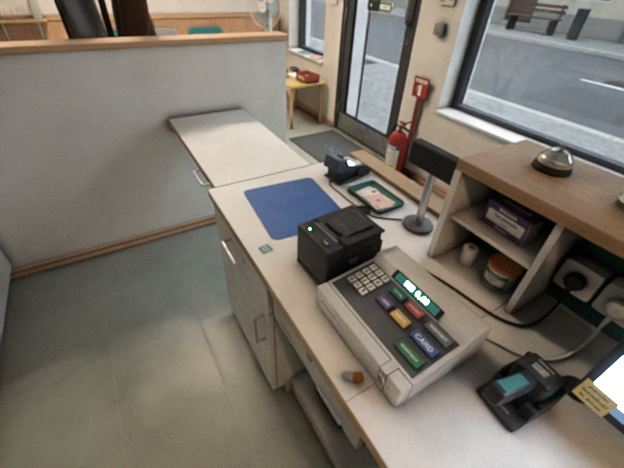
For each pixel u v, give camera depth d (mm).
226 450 1255
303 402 1302
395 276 818
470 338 679
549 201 684
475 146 2384
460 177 844
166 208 2110
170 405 1373
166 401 1384
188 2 3619
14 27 3059
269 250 1007
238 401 1397
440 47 2398
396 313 738
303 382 1352
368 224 896
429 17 2405
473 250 961
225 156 1482
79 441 1257
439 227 948
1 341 1564
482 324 705
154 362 1516
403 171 3020
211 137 1635
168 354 1549
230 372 1494
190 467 1208
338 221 902
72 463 1202
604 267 778
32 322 1651
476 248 968
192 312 1740
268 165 1433
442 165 954
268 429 1318
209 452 1247
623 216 652
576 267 793
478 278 953
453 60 2376
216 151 1517
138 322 1678
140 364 1505
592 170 806
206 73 1800
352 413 650
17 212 1703
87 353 1536
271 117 2137
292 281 913
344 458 1148
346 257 856
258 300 1111
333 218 913
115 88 1628
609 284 745
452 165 925
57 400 1369
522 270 881
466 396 685
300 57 4025
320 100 3728
